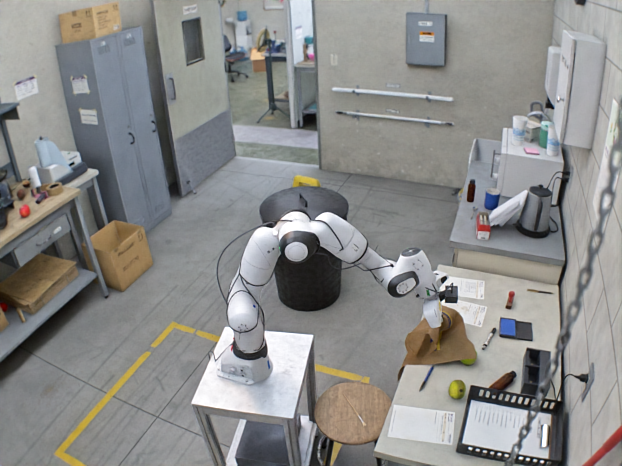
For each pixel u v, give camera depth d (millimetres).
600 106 1644
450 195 4527
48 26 3110
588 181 1780
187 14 4207
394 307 3155
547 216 2116
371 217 4218
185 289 3425
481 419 1454
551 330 1798
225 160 5415
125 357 2818
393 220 4156
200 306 3251
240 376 1748
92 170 3453
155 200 4182
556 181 2344
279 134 6248
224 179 5078
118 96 3489
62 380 2625
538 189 2112
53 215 2764
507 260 2132
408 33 3983
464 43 3921
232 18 11284
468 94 4149
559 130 1851
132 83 3605
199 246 3930
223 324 3082
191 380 2656
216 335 2991
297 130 6354
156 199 4193
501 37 3757
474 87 4092
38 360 2768
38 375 2650
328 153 5050
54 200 2792
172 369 2733
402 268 1565
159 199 4234
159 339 2964
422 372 1676
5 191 2723
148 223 4141
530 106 3628
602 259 1389
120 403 2491
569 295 1836
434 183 4744
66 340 2946
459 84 4136
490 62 3913
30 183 3082
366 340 2899
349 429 1767
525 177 2409
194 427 2359
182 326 3072
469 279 2139
